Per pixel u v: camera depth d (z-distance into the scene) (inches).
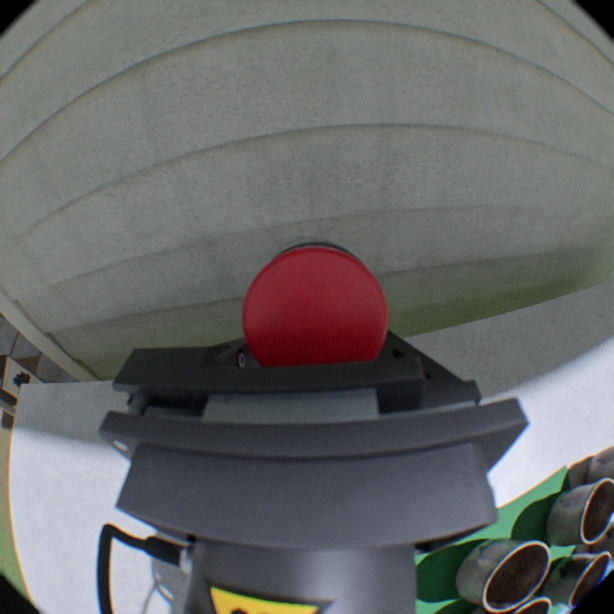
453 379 3.30
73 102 6.36
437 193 12.41
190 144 9.29
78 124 7.19
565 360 11.86
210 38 6.27
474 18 5.03
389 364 2.48
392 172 11.55
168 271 14.65
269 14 5.63
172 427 2.17
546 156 10.36
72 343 18.74
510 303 21.94
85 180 9.13
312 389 2.43
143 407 2.69
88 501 9.55
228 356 3.52
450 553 7.37
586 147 8.83
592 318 13.03
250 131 9.33
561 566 3.68
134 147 8.79
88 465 11.02
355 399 2.34
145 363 2.95
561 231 14.96
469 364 13.12
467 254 16.04
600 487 4.85
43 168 7.88
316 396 2.43
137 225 11.85
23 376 37.75
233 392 2.54
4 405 32.05
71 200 9.56
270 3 5.27
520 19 4.14
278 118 9.09
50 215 10.08
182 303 16.49
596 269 19.46
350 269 3.37
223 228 12.79
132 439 2.09
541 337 13.19
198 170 10.57
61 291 14.24
